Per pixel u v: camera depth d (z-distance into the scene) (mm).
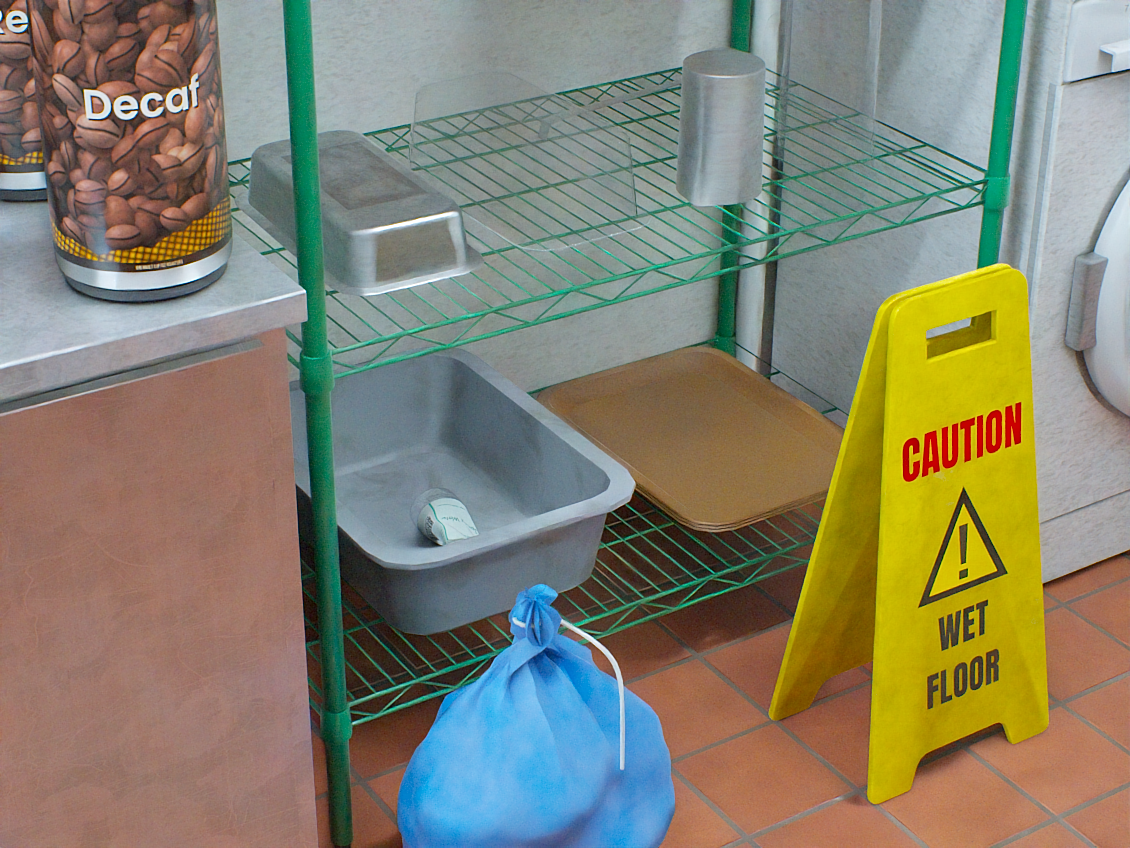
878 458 2381
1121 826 2396
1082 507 2792
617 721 2231
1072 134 2469
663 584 2834
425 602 2330
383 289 2175
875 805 2429
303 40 1885
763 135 2390
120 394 1776
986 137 2556
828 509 2385
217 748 1993
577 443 2498
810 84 2823
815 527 2965
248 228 2314
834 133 2806
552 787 2134
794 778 2470
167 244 1748
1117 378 2638
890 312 2248
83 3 1642
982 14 2506
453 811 2123
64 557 1812
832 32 2755
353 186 2253
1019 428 2376
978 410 2333
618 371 2870
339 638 2199
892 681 2380
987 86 2531
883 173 2470
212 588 1912
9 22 1873
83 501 1800
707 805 2425
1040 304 2565
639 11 2744
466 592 2351
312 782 2102
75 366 1708
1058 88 2430
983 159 2570
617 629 2434
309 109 1918
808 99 2835
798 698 2563
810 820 2403
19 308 1764
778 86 2926
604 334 2942
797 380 3023
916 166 2493
